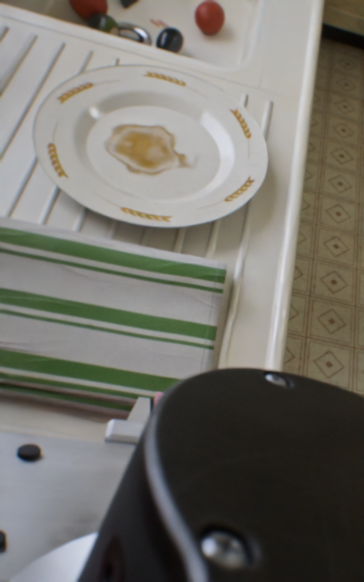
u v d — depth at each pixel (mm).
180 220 576
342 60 2444
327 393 76
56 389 465
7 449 151
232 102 692
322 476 52
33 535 124
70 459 153
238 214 632
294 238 622
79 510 135
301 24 868
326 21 2368
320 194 1973
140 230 586
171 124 668
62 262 525
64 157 584
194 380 60
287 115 745
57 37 710
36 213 564
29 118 628
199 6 1053
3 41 681
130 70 676
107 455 159
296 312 1683
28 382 463
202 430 50
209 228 611
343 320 1712
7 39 685
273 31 839
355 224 1940
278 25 851
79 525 130
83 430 465
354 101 2310
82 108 629
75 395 469
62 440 161
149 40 1041
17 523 126
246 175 636
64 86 633
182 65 744
